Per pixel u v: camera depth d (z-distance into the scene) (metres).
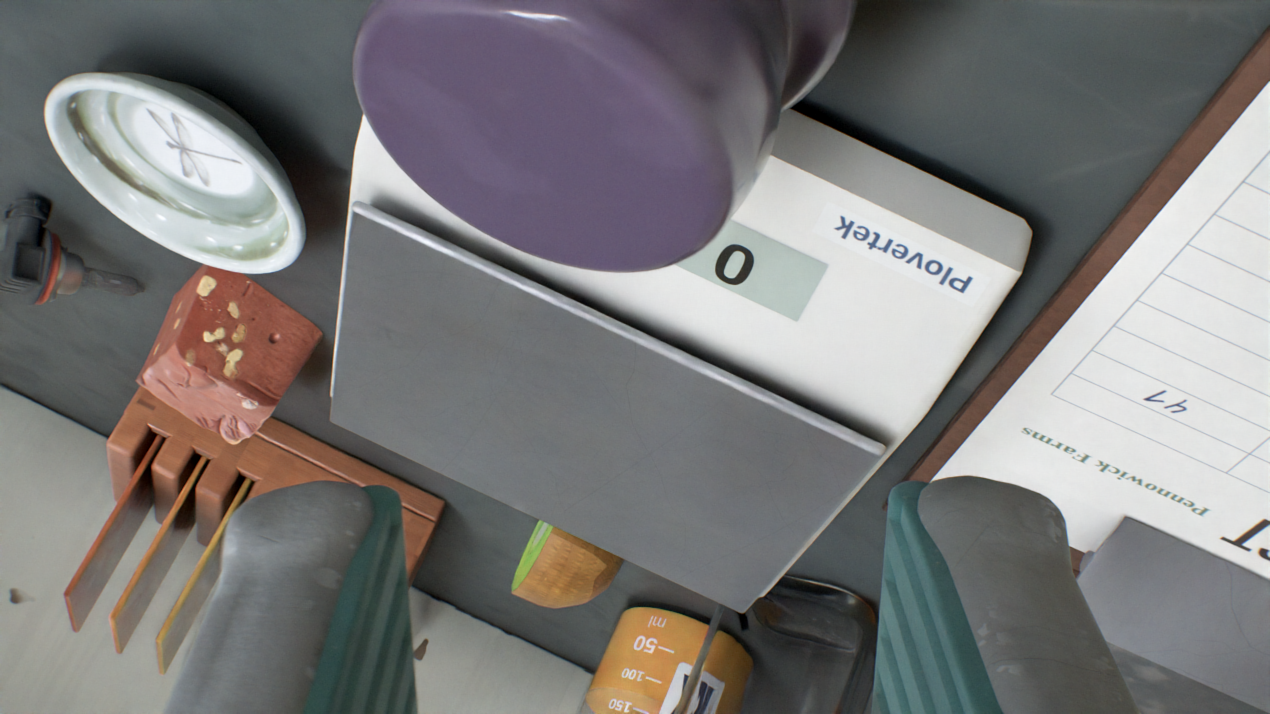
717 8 0.295
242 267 0.572
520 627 0.842
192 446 0.719
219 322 0.621
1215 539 0.513
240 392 0.620
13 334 0.778
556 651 0.851
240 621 0.113
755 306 0.444
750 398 0.456
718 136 0.297
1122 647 0.549
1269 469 0.470
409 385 0.534
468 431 0.545
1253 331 0.423
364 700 0.112
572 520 0.573
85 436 0.843
